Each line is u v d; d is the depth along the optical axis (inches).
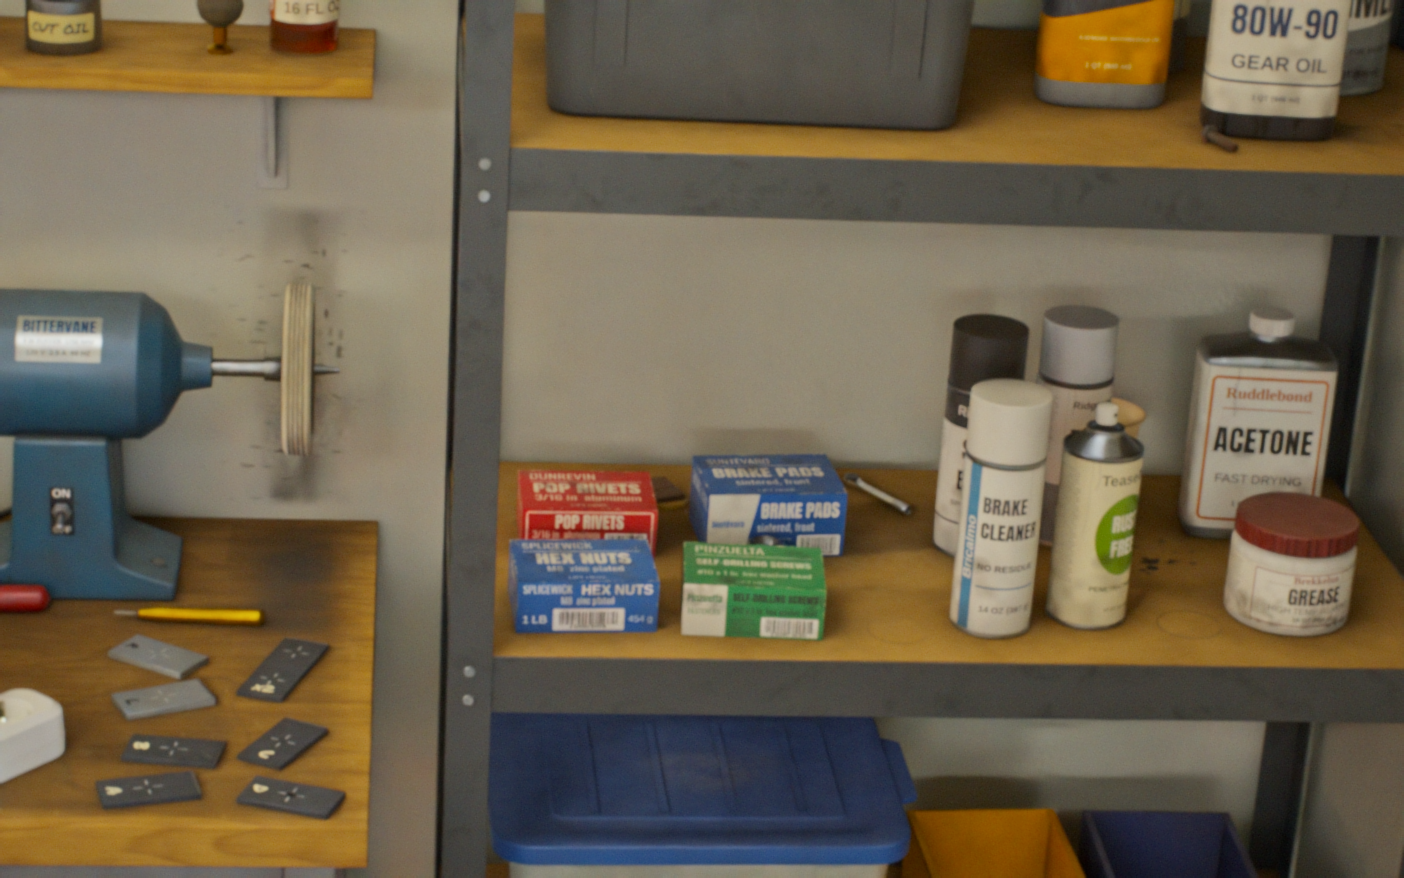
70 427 105.34
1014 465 99.33
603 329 113.64
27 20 103.02
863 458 116.47
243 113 109.42
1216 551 109.36
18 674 102.13
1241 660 101.15
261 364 106.97
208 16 103.43
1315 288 115.51
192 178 110.14
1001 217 94.21
